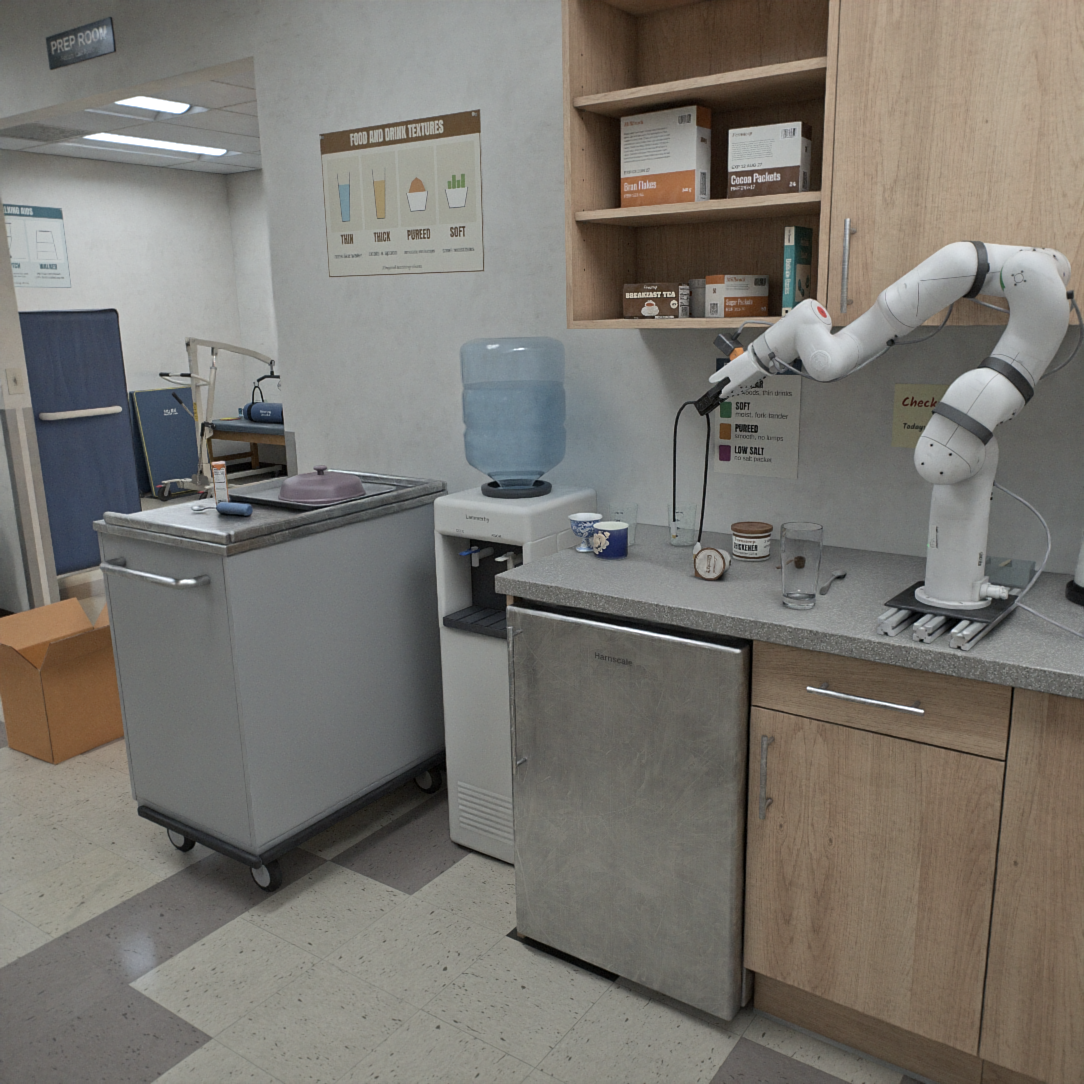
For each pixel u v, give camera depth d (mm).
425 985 2200
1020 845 1634
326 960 2293
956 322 1763
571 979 2209
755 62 2156
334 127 2934
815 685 1787
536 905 2252
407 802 3019
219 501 2699
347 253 3006
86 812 3004
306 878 2626
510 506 2402
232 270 8960
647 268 2407
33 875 2671
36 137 6802
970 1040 1756
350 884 2594
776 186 1975
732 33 2172
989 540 2112
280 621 2423
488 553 2585
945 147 1715
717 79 1932
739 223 2251
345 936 2379
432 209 2785
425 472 3009
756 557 2180
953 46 1676
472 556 2551
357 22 2803
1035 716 1579
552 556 2267
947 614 1676
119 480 5155
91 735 3433
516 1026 2068
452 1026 2073
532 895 2253
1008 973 1691
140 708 2623
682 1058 1970
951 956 1744
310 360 3197
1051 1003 1659
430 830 2854
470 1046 2015
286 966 2275
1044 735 1577
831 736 1789
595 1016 2092
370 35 2786
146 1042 2048
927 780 1703
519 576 2105
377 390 3053
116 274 8052
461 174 2703
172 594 2427
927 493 2166
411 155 2789
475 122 2642
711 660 1854
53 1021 2115
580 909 2176
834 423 2252
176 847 2768
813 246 2166
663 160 2122
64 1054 2020
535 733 2146
